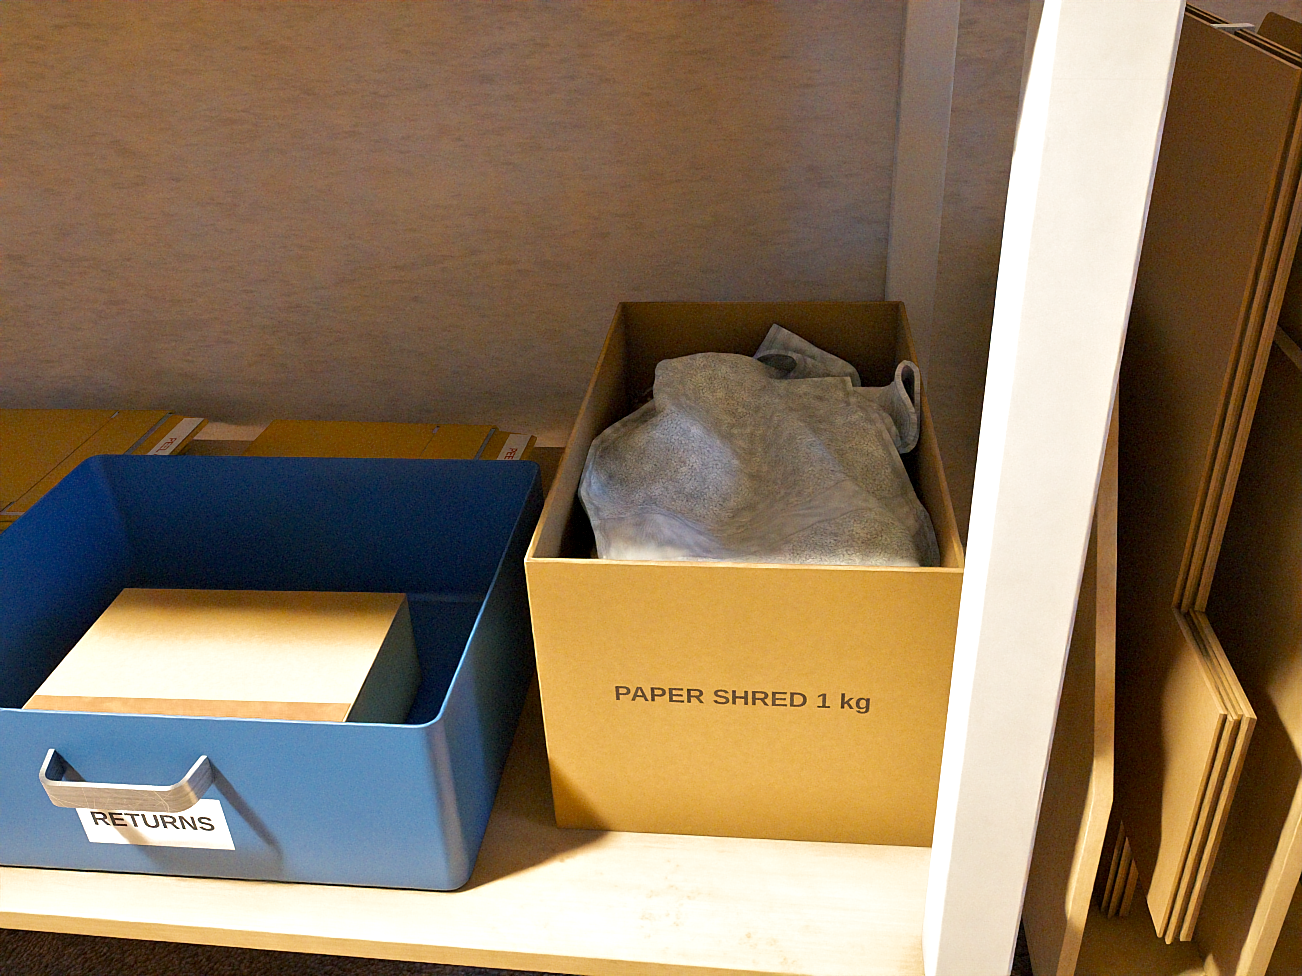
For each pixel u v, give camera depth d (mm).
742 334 918
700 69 974
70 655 727
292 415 1203
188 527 898
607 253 1069
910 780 642
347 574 905
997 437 418
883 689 611
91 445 1075
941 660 597
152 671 709
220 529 895
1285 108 562
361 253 1099
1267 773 718
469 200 1059
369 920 639
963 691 484
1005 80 949
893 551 633
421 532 876
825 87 969
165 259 1128
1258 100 596
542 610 608
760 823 672
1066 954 755
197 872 665
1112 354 395
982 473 449
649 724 641
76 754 624
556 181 1040
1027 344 397
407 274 1105
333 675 698
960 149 982
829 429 756
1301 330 710
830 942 614
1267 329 616
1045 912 801
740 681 618
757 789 658
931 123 898
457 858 640
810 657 605
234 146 1060
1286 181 576
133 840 655
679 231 1049
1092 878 716
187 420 1120
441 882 647
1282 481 707
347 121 1035
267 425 1213
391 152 1045
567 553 694
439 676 820
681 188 1029
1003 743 489
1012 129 968
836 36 948
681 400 781
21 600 794
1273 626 714
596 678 628
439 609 892
